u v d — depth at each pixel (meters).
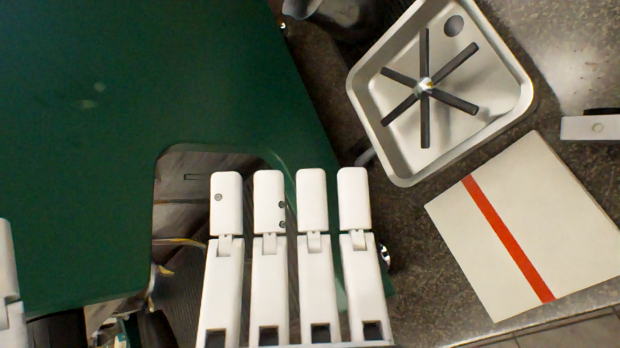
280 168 0.444
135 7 0.427
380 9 0.494
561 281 0.359
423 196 0.481
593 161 0.351
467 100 0.432
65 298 0.245
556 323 1.167
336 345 0.132
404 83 0.454
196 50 0.451
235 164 0.502
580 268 0.348
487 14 0.421
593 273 0.341
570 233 0.354
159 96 0.380
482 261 0.414
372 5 0.484
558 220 0.361
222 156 0.472
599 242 0.338
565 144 0.368
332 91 0.598
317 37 0.622
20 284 0.235
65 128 0.305
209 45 0.471
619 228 0.338
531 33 0.389
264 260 0.162
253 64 0.506
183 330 0.700
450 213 0.440
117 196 0.301
